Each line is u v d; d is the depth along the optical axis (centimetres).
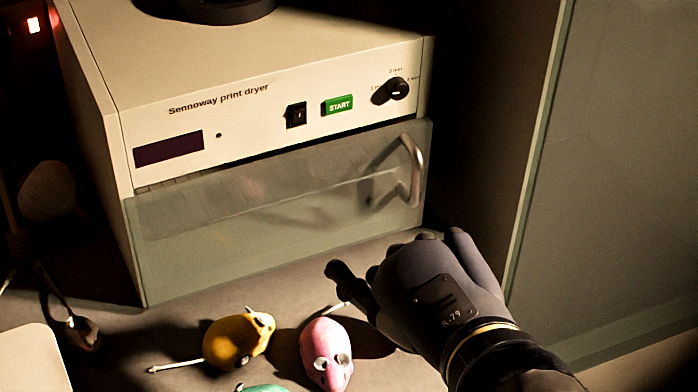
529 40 72.9
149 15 72.6
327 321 77.8
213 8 70.8
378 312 65.4
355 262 86.4
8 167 91.6
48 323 80.1
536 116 76.1
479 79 82.5
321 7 74.4
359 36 72.2
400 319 62.7
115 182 69.9
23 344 76.3
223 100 68.6
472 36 80.9
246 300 82.9
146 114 66.3
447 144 93.0
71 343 77.9
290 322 81.7
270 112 71.5
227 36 71.2
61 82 93.3
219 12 71.0
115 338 79.5
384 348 80.7
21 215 87.6
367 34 72.4
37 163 92.1
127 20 72.1
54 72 92.0
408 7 75.1
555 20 68.7
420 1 87.4
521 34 73.7
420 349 62.0
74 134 95.0
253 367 78.6
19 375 74.4
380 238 88.4
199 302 82.4
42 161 84.5
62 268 83.9
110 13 72.6
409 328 62.2
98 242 86.0
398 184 82.4
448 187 96.2
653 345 119.2
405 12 74.6
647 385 128.0
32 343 76.4
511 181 83.8
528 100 76.3
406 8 75.0
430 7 86.0
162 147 69.3
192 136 69.8
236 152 73.1
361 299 66.8
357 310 83.0
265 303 82.8
